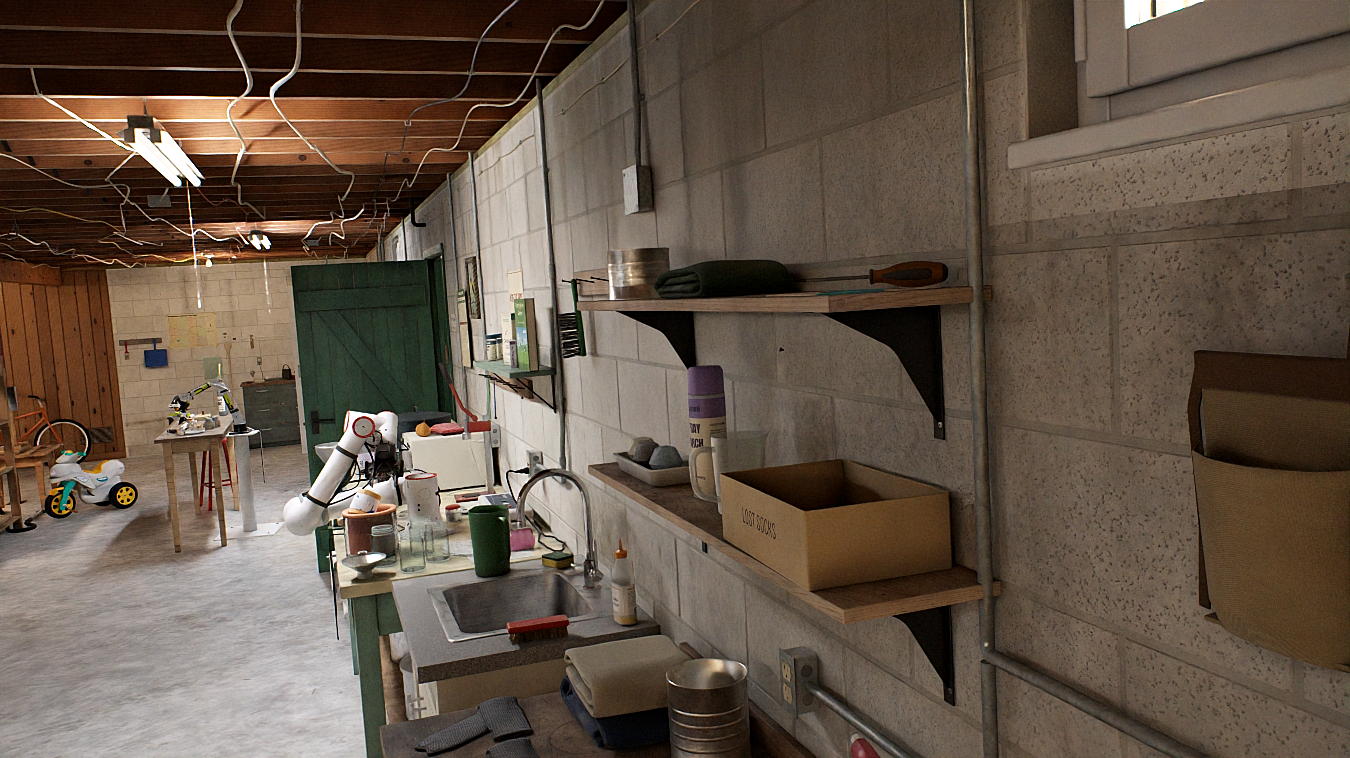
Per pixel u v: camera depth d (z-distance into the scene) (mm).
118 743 4246
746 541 1435
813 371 1676
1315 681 861
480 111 3855
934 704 1419
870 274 1262
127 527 8624
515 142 3780
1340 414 792
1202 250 931
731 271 1616
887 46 1393
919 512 1287
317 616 5824
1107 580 1080
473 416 4436
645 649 2179
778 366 1801
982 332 1211
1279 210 854
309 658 5134
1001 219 1193
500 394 4570
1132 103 1082
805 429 1723
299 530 3627
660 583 2563
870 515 1266
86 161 4488
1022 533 1206
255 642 5433
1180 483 977
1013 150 1154
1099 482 1079
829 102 1552
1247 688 926
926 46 1303
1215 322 924
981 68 1204
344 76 3304
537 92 3289
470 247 5026
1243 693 930
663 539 2509
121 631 5764
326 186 5970
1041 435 1160
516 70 3088
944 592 1220
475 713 2204
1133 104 1081
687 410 2268
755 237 1846
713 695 1833
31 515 9425
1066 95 1155
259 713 4472
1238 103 875
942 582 1253
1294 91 826
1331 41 871
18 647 5590
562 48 3131
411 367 6833
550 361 3539
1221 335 919
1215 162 909
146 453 13014
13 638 5756
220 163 4669
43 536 8463
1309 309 837
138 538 8168
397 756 2018
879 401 1493
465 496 4446
